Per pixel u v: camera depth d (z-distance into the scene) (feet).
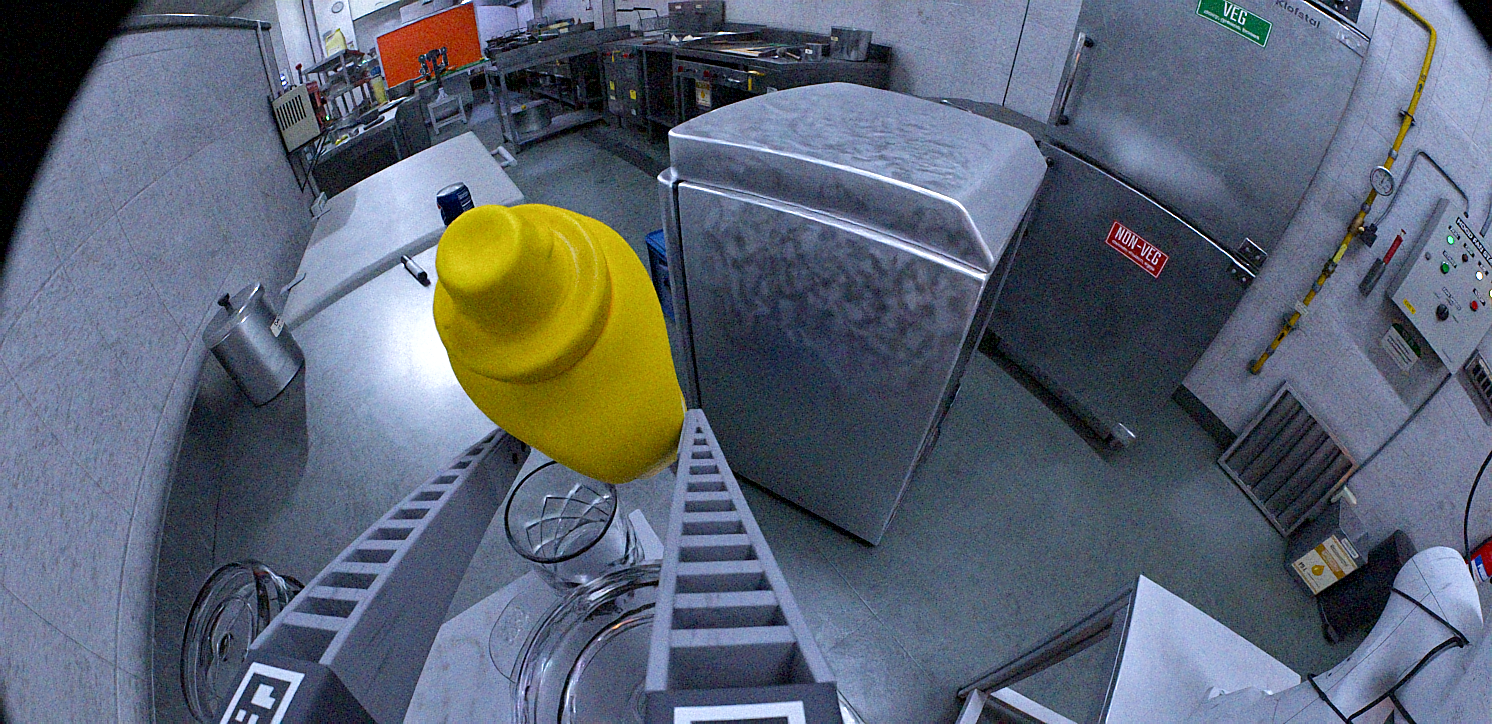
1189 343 3.617
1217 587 4.394
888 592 4.255
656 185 8.719
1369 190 2.082
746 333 3.167
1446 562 0.511
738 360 3.424
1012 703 3.306
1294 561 4.402
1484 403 1.537
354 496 1.294
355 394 1.555
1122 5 2.112
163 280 0.859
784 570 4.317
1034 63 4.486
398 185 3.036
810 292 2.639
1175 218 3.092
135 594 0.569
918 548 4.511
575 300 0.291
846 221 2.242
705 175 2.376
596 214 7.949
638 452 0.430
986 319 4.665
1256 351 4.577
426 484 0.332
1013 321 5.342
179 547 0.852
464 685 1.026
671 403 0.421
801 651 0.219
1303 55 1.169
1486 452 1.634
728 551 0.292
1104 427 5.288
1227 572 4.508
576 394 0.352
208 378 1.252
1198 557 4.607
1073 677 3.855
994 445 5.272
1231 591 4.368
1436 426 2.368
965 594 4.276
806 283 2.603
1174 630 1.678
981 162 2.268
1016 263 4.857
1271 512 4.914
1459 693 0.307
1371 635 0.742
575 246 0.288
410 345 1.722
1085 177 3.592
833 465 3.786
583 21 13.575
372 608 0.216
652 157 9.770
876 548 4.488
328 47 5.536
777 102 2.734
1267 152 2.011
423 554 0.278
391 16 13.205
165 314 0.910
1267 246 2.479
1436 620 0.482
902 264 2.210
